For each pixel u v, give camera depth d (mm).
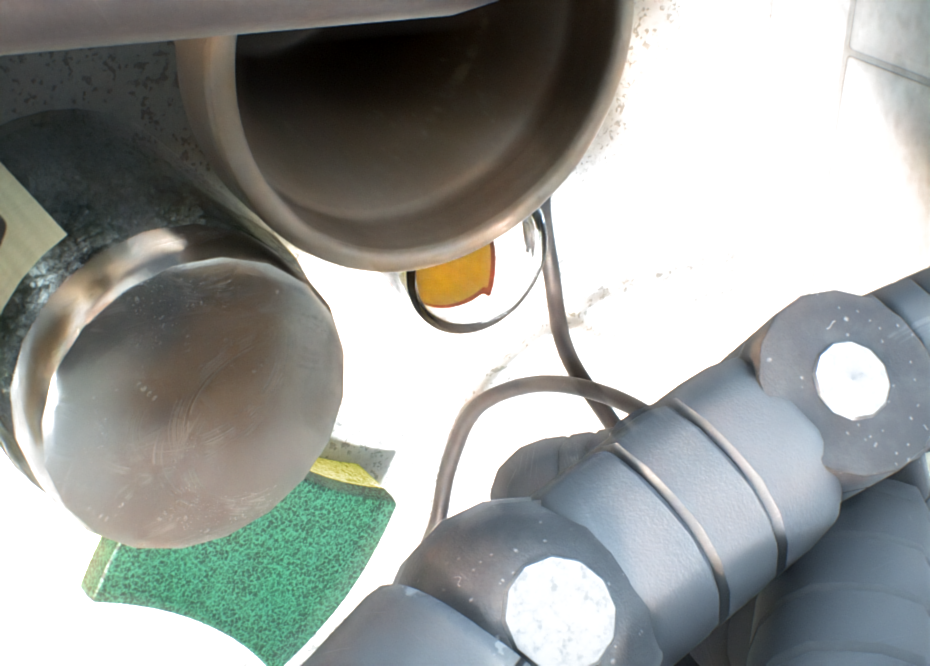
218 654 533
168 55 433
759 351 186
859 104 518
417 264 382
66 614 493
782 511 179
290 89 433
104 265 345
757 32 546
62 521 478
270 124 410
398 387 526
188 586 479
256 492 378
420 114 419
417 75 427
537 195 393
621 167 538
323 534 499
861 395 186
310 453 382
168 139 444
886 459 184
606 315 564
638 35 518
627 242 554
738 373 186
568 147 395
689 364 598
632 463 178
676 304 581
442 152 409
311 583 505
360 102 429
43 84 418
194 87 344
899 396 188
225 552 481
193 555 475
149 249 347
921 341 193
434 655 159
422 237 387
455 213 395
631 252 558
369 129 420
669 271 572
